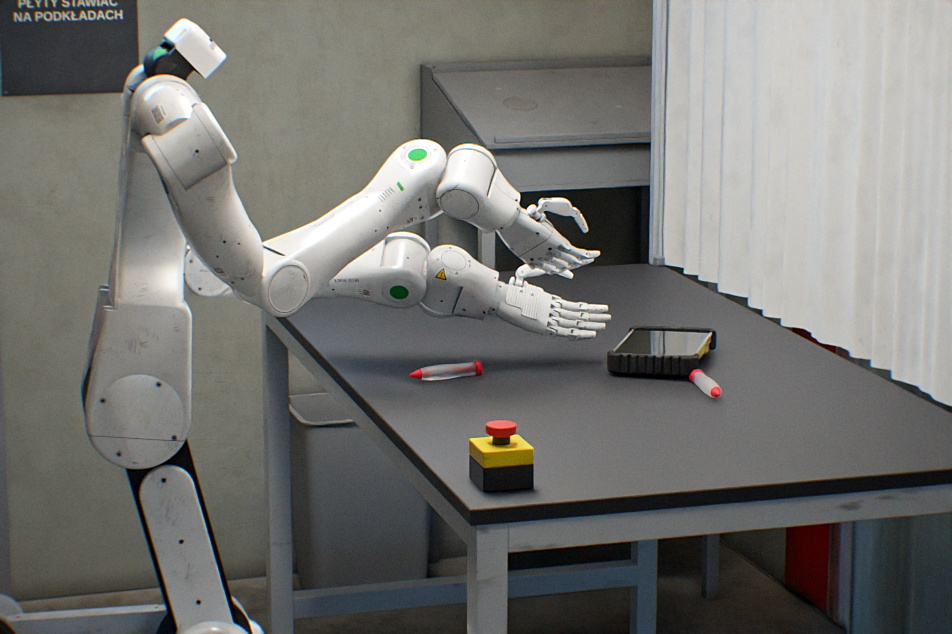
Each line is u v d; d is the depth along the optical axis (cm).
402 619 479.8
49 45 469.3
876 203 353.4
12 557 489.0
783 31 379.6
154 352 328.0
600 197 514.7
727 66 402.9
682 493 286.6
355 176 495.7
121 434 329.5
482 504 281.0
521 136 455.2
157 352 328.1
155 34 475.9
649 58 509.1
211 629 338.7
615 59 507.7
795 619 480.1
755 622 478.2
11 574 448.5
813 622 478.3
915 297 339.7
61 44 470.1
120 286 326.4
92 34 471.6
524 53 502.2
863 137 352.7
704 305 399.6
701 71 419.2
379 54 491.9
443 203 335.5
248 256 316.8
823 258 367.7
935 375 332.7
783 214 385.5
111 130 477.1
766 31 386.9
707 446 307.7
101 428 328.7
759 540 513.1
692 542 532.1
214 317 492.2
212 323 492.4
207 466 498.6
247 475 501.9
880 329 351.7
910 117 336.7
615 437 312.2
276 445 419.3
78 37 470.9
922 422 320.3
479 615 283.1
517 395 335.5
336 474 480.2
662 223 436.5
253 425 500.0
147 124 308.3
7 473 484.9
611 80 491.4
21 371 481.5
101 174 478.3
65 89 472.2
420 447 307.0
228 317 493.2
